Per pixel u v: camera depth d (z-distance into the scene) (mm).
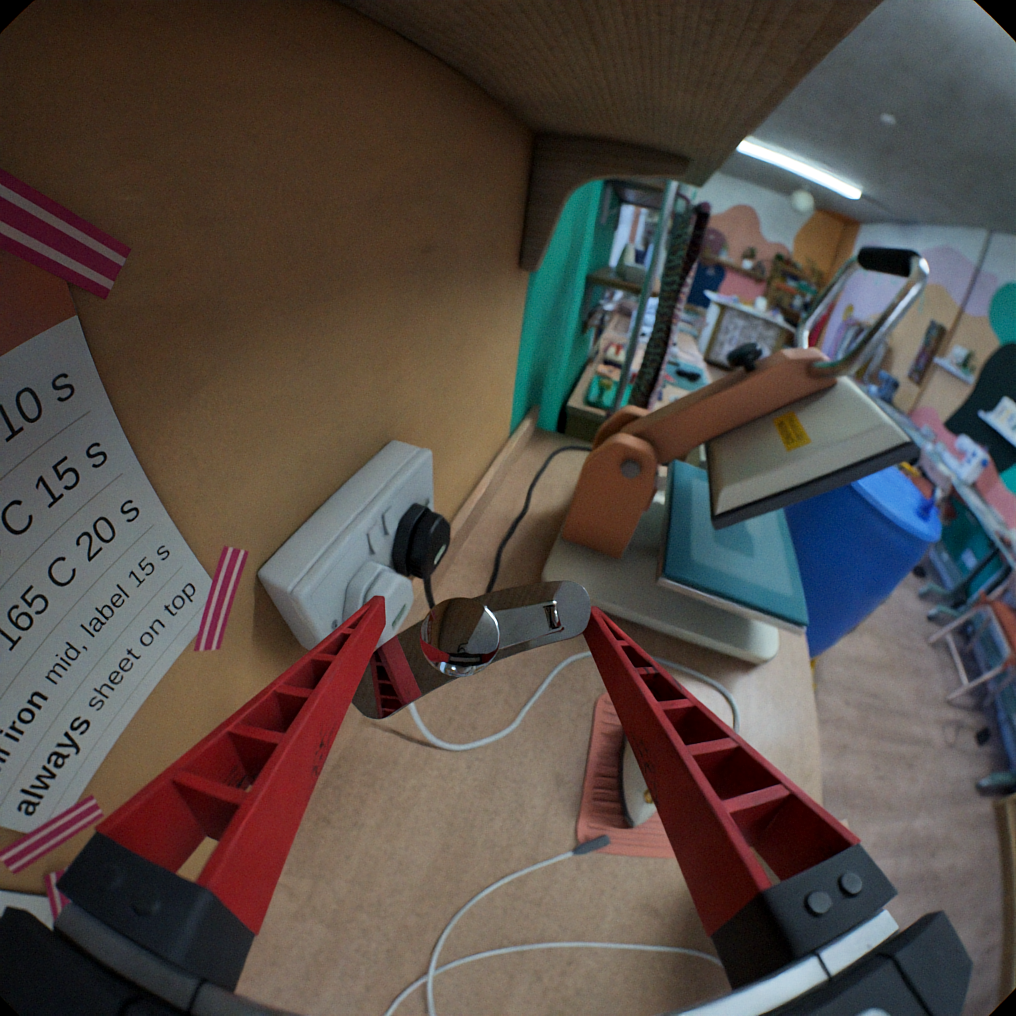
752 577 377
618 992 149
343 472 229
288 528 192
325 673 81
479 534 531
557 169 308
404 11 72
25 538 57
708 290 5384
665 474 697
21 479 53
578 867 242
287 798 51
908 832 667
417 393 289
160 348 91
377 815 261
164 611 118
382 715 116
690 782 55
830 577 880
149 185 58
